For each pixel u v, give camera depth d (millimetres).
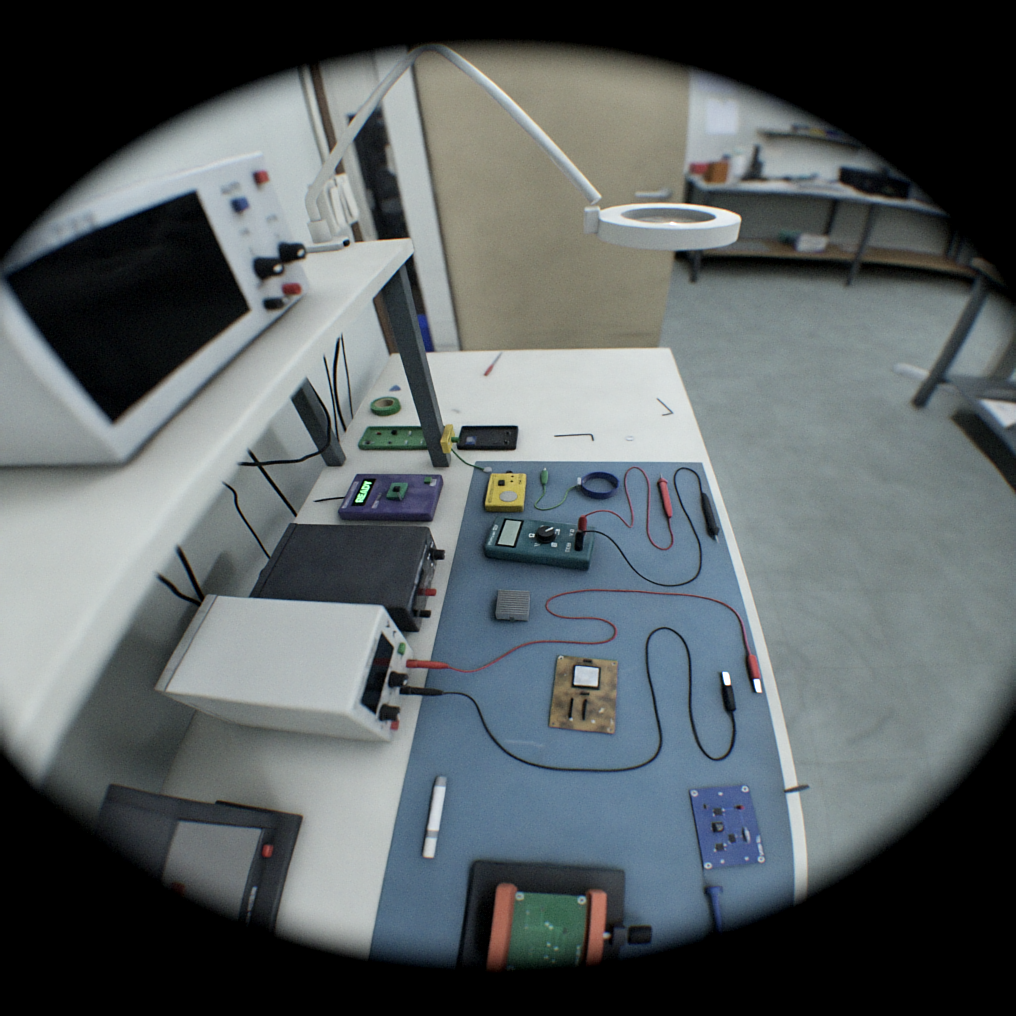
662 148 1603
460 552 733
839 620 1373
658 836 437
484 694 567
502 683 575
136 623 564
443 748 522
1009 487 1703
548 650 603
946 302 3106
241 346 352
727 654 578
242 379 329
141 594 215
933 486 1745
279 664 452
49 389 208
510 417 995
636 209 519
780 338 2715
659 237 452
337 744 533
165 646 611
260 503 830
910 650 1273
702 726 516
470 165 1706
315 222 559
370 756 521
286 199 833
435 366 1185
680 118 1500
